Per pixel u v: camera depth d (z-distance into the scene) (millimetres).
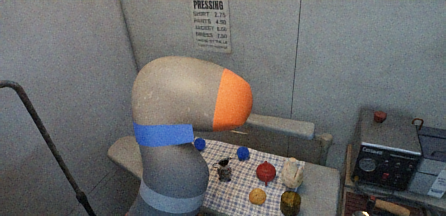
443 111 1126
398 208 907
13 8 1010
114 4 1451
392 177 1065
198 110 445
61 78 1234
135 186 1902
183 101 438
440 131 1094
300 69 1286
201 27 1369
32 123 1136
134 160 1371
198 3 1303
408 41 1035
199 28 1376
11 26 1010
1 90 1012
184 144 500
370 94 1217
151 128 454
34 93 1123
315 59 1231
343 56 1173
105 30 1428
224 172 1185
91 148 1476
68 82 1273
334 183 1167
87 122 1422
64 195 1348
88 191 1500
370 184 1151
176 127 460
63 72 1238
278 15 1188
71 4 1211
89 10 1309
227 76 467
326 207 1070
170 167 477
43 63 1138
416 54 1048
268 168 1183
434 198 1069
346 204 1095
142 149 481
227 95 455
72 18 1230
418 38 1015
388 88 1168
